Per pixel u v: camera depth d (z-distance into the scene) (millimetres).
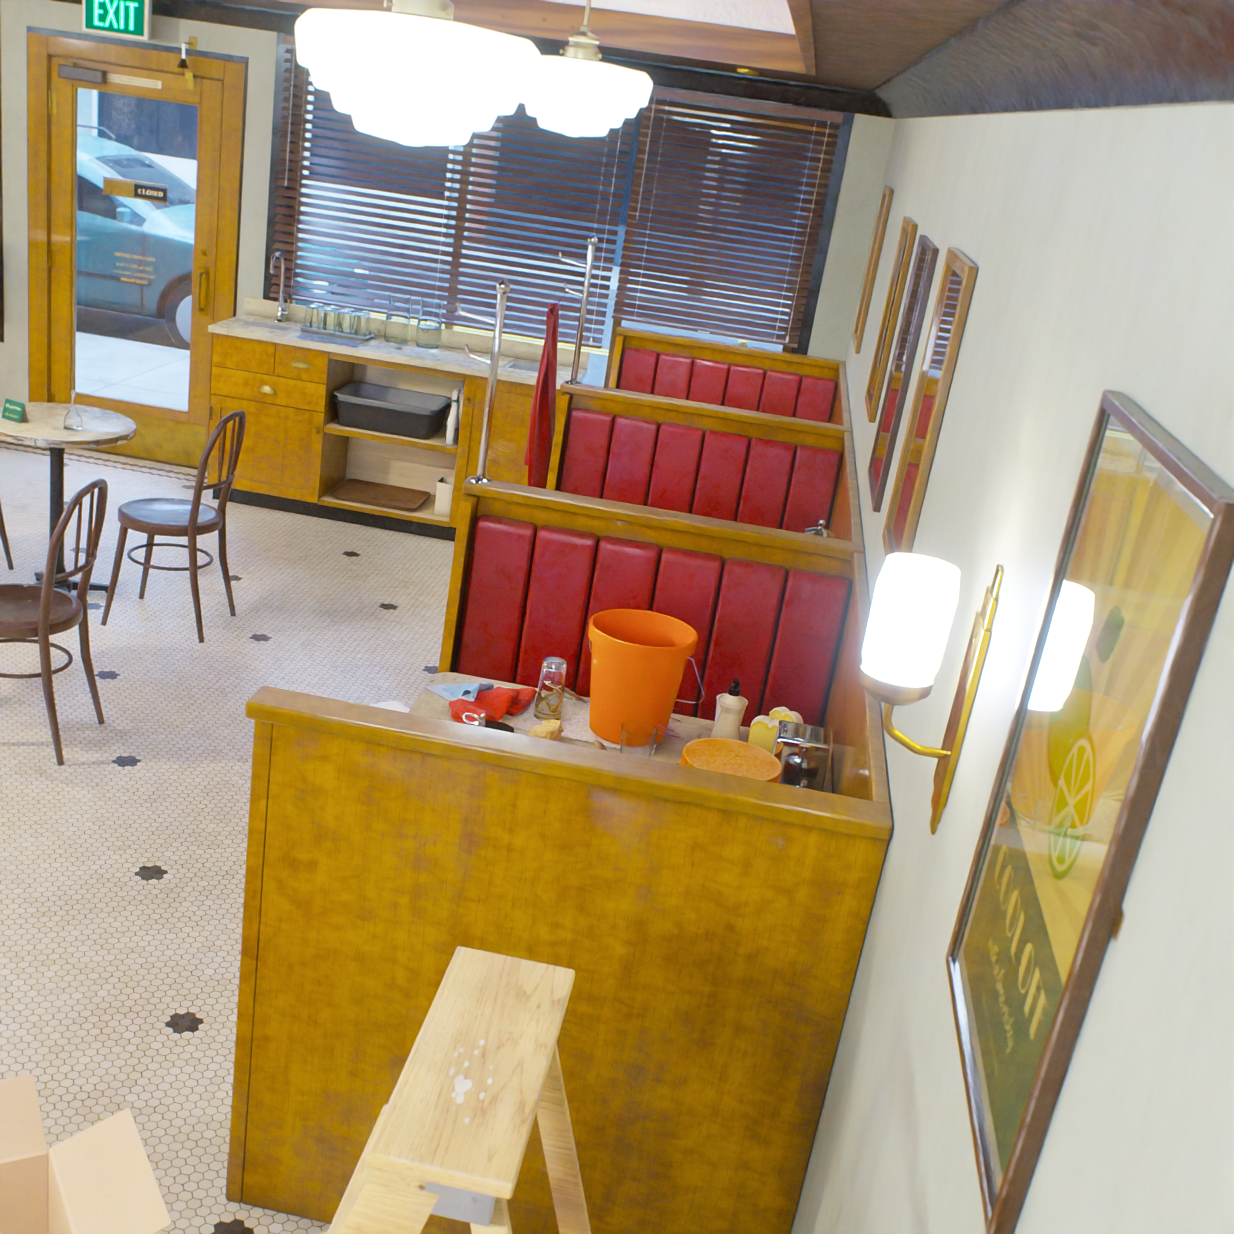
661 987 2649
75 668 5368
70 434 5551
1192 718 1051
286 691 2629
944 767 1994
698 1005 2650
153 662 5512
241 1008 2825
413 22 2615
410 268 7392
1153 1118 976
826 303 7166
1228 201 1205
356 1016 2786
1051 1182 1179
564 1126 1827
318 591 6475
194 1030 3508
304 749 2596
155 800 4529
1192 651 1051
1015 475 1944
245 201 7462
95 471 7745
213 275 7632
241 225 7510
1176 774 1062
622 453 5692
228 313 7669
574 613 4149
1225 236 1195
